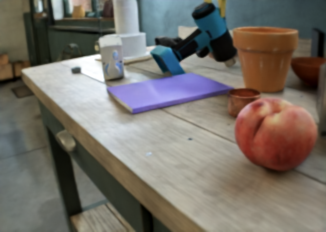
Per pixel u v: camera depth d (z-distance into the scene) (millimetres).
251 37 574
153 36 1637
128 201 497
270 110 332
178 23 1428
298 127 296
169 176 349
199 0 1266
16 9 4961
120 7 986
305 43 879
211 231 257
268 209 278
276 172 339
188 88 645
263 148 310
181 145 422
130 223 519
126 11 989
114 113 558
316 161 352
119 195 528
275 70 595
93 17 2346
